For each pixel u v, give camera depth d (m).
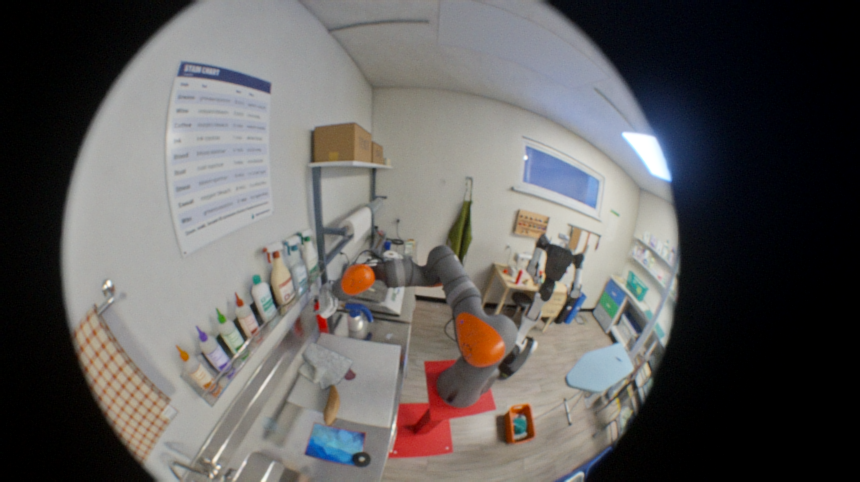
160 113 0.152
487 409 0.561
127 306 0.162
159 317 0.260
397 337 1.001
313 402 0.633
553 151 1.359
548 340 1.680
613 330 1.078
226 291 0.515
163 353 0.249
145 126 0.128
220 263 0.485
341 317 1.140
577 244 1.621
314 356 0.856
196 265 0.394
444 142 1.757
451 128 1.664
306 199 0.946
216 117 0.330
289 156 0.735
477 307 0.588
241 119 0.423
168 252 0.297
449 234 2.148
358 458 0.417
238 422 0.454
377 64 1.105
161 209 0.259
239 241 0.559
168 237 0.293
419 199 2.111
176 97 0.170
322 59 0.690
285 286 0.730
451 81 1.241
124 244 0.160
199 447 0.220
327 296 0.875
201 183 0.364
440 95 1.514
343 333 1.022
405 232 2.324
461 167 1.826
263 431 0.460
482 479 0.526
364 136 0.936
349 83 1.103
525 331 1.460
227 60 0.243
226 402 0.441
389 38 0.703
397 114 1.740
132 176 0.148
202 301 0.416
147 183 0.198
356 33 0.648
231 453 0.311
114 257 0.130
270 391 0.645
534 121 1.274
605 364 0.413
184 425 0.217
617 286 1.196
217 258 0.472
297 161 0.801
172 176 0.266
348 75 1.047
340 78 0.954
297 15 0.329
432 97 1.550
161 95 0.122
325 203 1.166
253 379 0.601
